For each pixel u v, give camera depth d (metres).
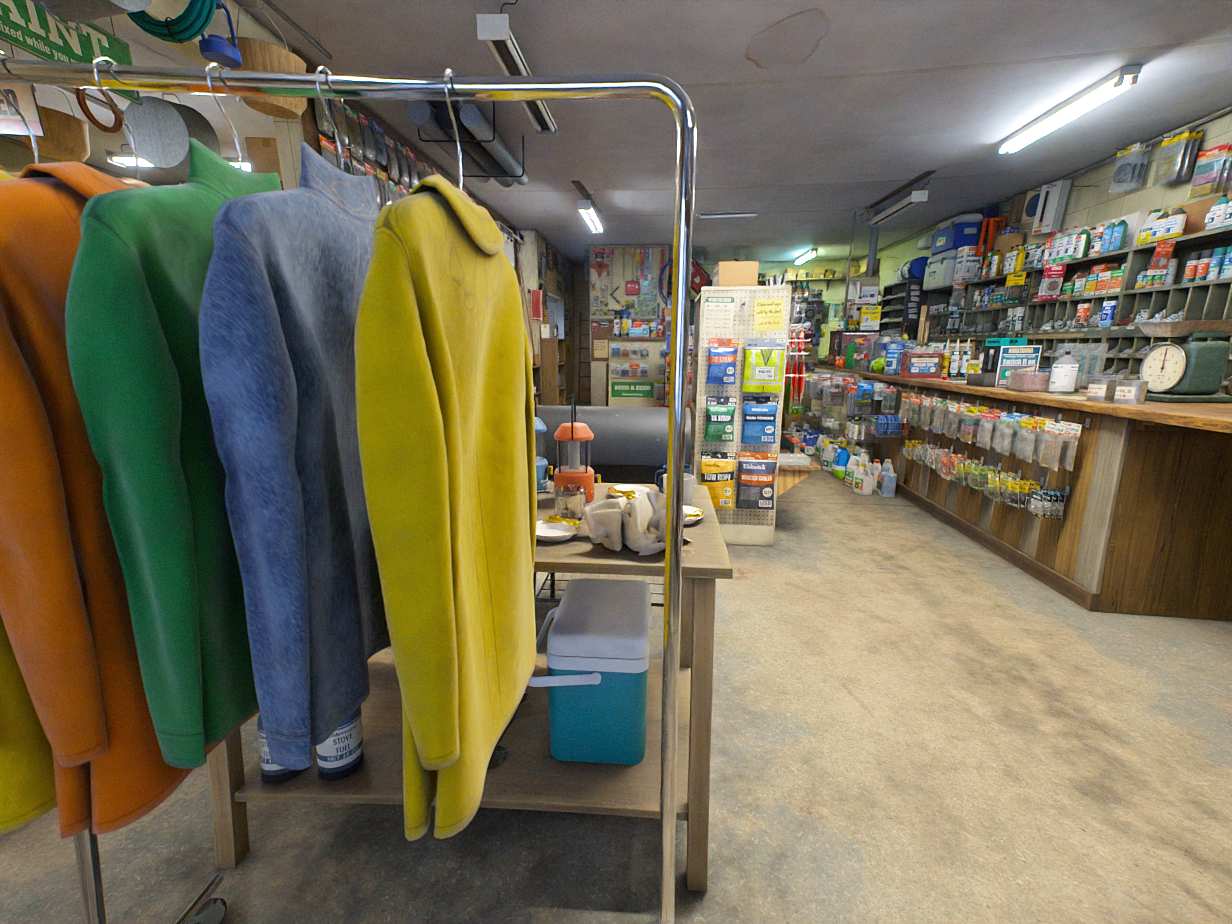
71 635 0.691
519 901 1.341
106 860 1.490
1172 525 2.703
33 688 0.701
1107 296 5.033
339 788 1.422
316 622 0.705
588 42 3.265
